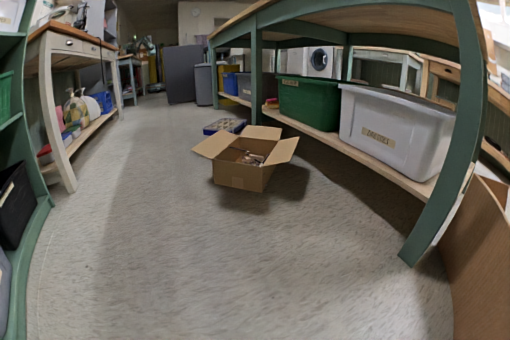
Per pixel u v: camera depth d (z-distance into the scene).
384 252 0.512
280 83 1.064
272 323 0.367
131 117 2.194
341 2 0.458
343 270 0.478
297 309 0.394
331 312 0.377
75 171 0.985
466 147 0.264
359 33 1.154
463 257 0.314
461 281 0.277
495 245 0.169
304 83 0.877
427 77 1.476
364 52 2.165
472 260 0.263
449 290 0.319
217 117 1.917
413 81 2.049
